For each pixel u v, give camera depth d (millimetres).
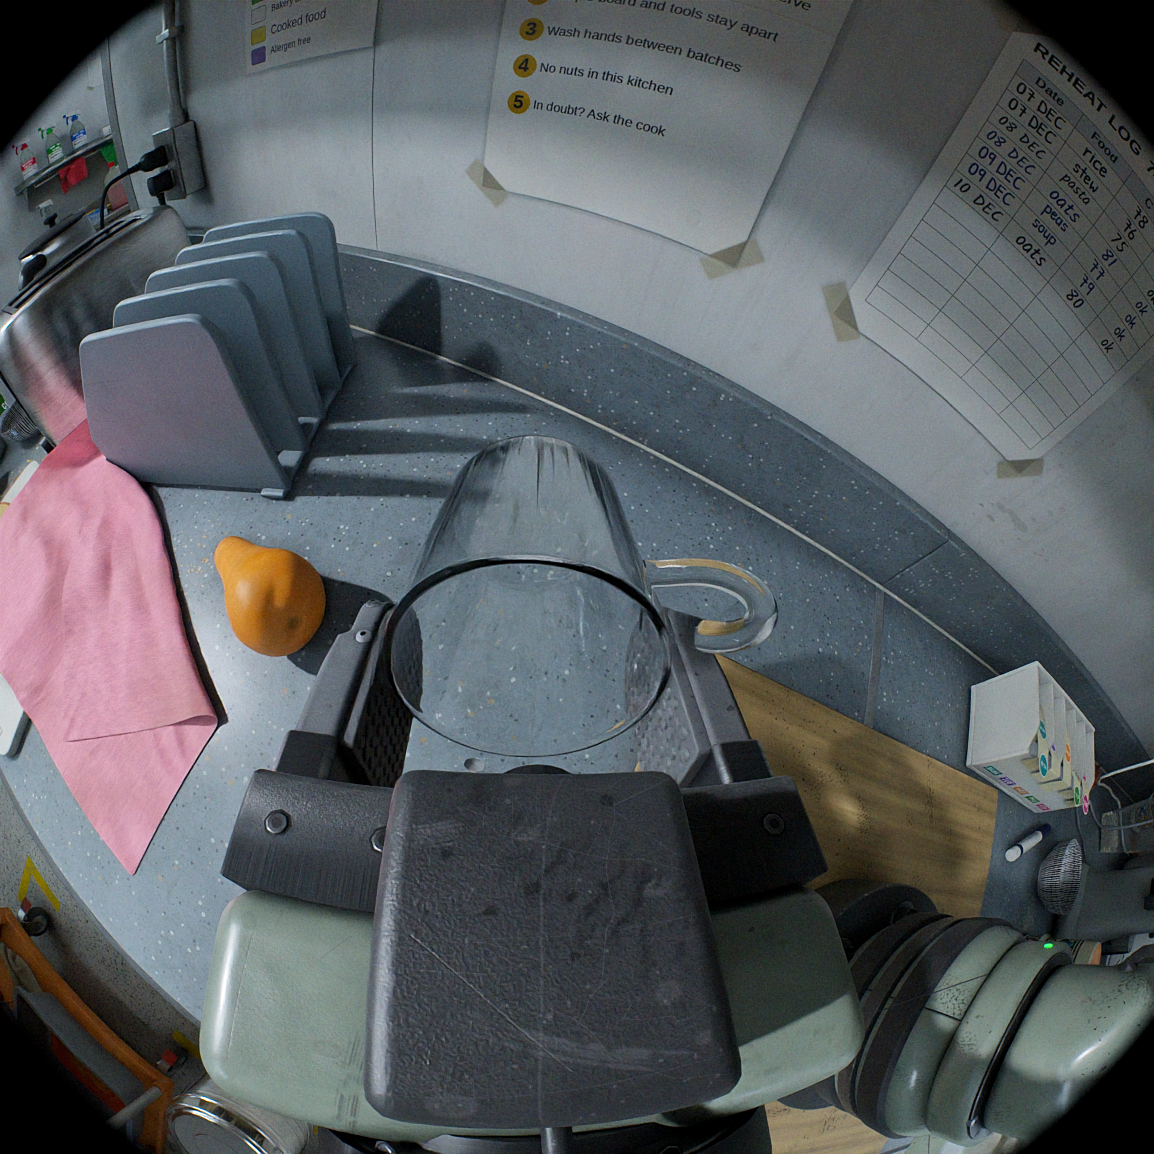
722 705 88
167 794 182
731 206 208
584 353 337
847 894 199
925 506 316
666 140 184
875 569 375
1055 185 74
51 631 179
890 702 329
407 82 176
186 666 213
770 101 137
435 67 163
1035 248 115
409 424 355
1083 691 307
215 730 213
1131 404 127
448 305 343
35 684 160
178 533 262
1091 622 268
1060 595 279
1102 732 322
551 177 232
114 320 155
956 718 338
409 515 314
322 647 257
